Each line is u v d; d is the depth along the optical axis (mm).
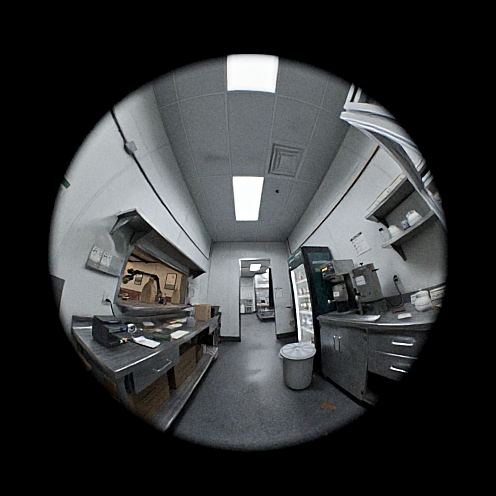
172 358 447
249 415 346
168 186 1134
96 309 289
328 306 1142
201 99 474
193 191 1758
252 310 7149
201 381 764
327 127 705
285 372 800
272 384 761
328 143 910
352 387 281
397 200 390
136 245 750
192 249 2049
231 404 472
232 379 879
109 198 404
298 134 901
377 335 329
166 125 646
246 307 7855
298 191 1823
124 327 312
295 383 651
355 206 973
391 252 564
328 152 1036
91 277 301
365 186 754
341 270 990
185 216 1713
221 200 2038
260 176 1574
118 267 545
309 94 379
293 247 3044
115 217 496
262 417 318
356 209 967
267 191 1869
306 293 1710
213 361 1287
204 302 2543
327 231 1601
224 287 2910
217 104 568
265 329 3260
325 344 811
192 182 1579
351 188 968
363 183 768
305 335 1453
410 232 293
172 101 391
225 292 2848
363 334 440
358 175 785
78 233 207
